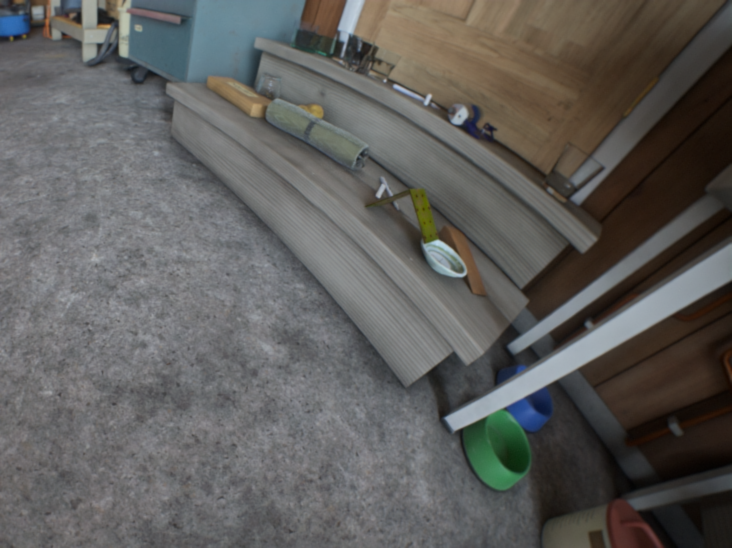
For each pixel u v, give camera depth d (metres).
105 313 0.541
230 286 0.617
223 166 0.826
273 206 0.711
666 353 0.369
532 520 0.392
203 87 0.893
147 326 0.537
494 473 0.414
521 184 0.424
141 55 1.221
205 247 0.676
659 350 0.384
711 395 0.298
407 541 0.373
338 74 0.678
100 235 0.657
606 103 0.355
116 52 2.024
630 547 0.244
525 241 0.462
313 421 0.475
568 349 0.284
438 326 0.424
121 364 0.490
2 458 0.381
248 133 0.670
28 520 0.343
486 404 0.412
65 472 0.386
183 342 0.528
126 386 0.470
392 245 0.479
